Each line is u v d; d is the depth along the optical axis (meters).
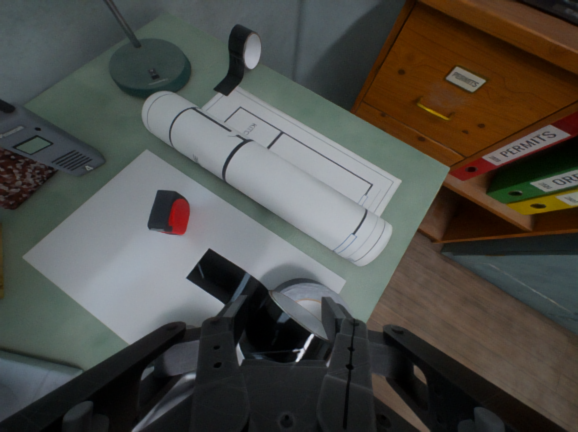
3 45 0.303
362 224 0.231
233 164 0.249
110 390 0.053
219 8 0.539
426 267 1.057
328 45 0.867
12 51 0.313
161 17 0.409
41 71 0.350
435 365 0.060
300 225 0.253
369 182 0.328
